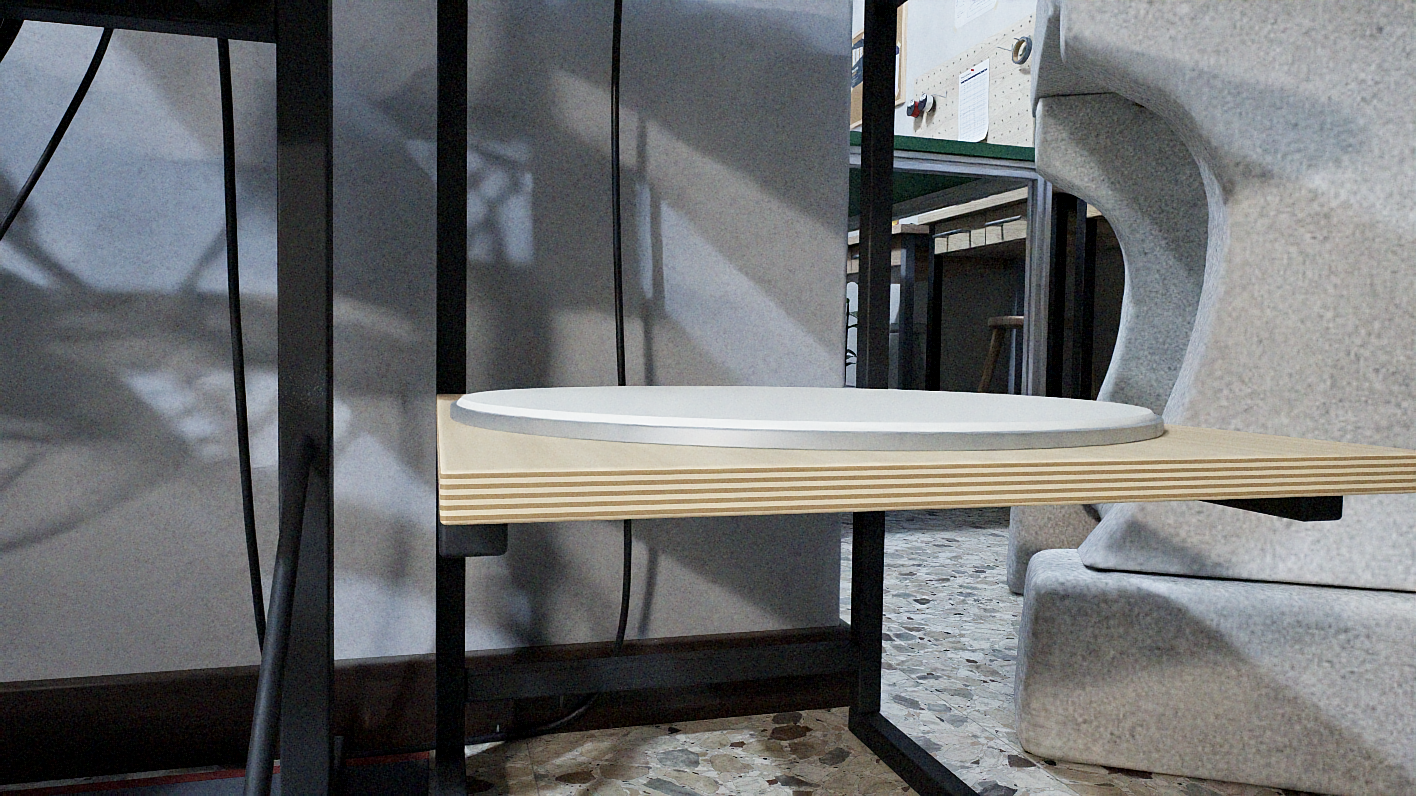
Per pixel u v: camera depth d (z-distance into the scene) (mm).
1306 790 742
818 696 906
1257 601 755
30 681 736
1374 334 756
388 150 791
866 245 821
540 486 280
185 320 756
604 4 833
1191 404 800
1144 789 748
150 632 760
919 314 4075
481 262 815
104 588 750
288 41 589
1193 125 806
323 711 613
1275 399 777
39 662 740
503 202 818
